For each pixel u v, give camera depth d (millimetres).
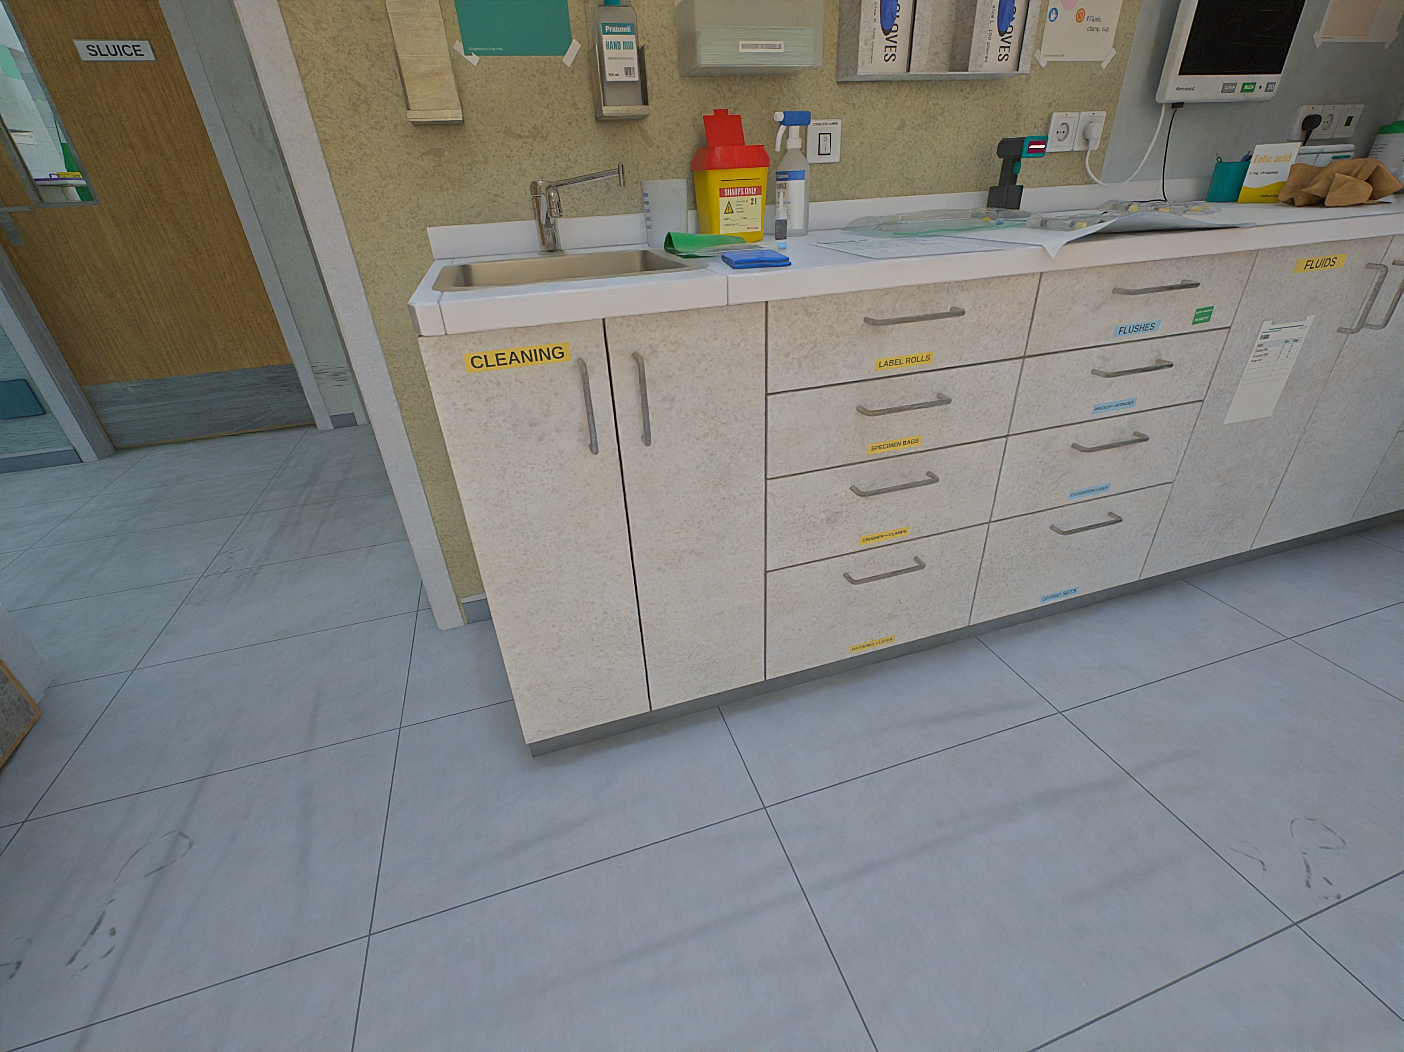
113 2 2325
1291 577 1679
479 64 1142
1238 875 994
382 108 1128
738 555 1113
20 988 930
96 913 1024
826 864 1040
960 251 958
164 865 1093
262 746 1322
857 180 1449
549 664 1095
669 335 892
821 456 1069
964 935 935
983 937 931
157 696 1473
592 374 884
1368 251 1249
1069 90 1506
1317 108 1735
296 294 2829
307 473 2632
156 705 1446
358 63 1091
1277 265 1190
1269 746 1206
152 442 3009
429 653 1565
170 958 958
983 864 1028
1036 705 1324
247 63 2436
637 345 885
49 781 1267
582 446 929
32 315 2638
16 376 2656
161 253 2698
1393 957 884
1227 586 1657
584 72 1196
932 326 1019
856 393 1033
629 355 888
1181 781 1148
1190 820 1080
